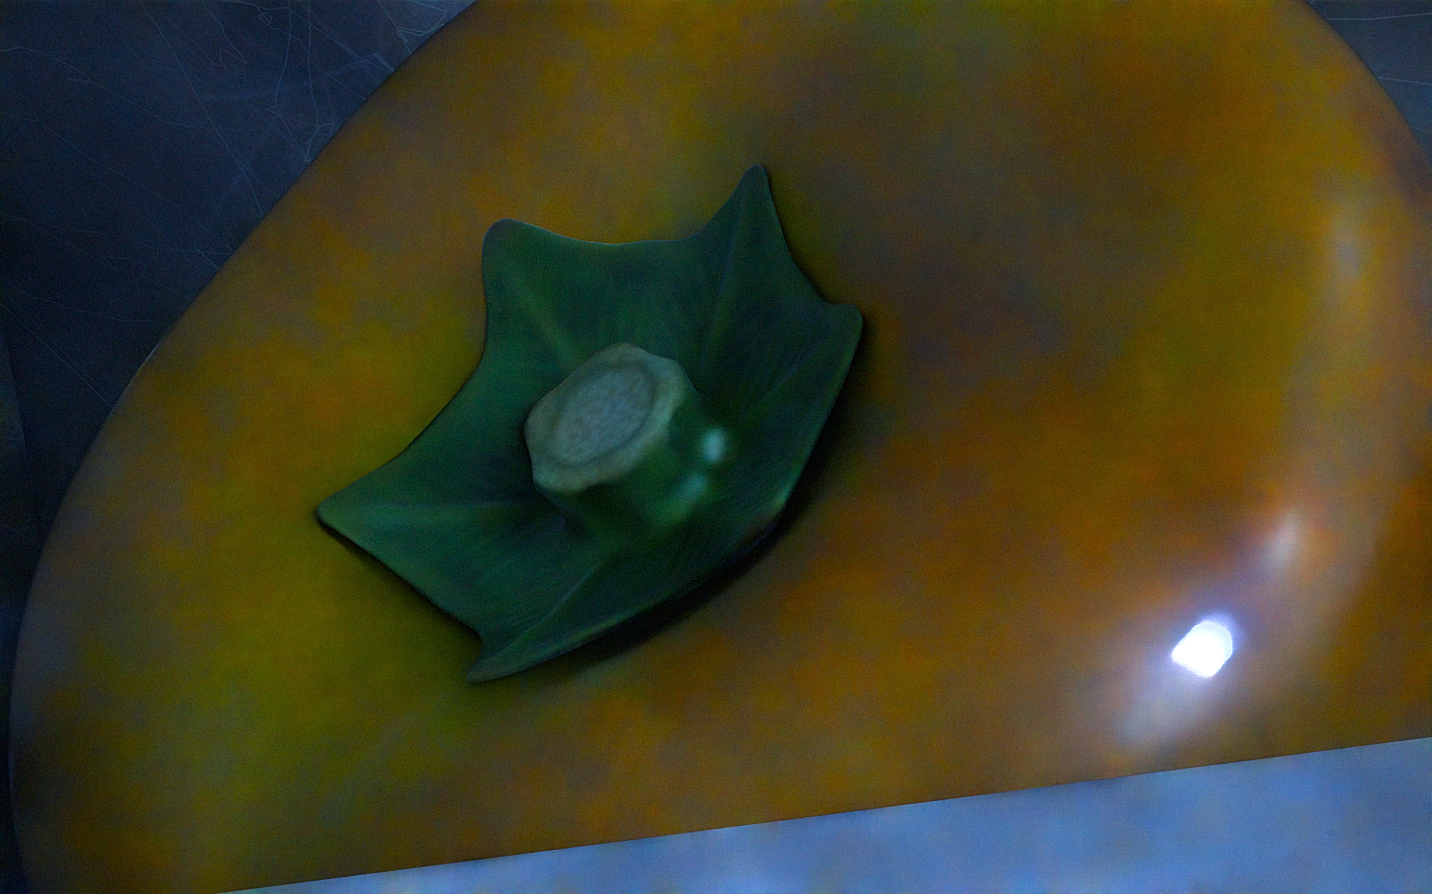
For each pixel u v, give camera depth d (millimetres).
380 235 117
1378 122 95
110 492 108
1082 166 91
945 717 77
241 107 455
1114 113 92
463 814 84
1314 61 95
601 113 110
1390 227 91
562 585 99
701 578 91
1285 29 96
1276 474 82
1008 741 77
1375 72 347
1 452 552
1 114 487
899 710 78
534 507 104
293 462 106
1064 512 81
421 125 118
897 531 82
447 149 115
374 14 425
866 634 79
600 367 103
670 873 50
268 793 95
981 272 92
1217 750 78
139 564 103
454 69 119
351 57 434
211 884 94
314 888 53
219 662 98
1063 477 82
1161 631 78
